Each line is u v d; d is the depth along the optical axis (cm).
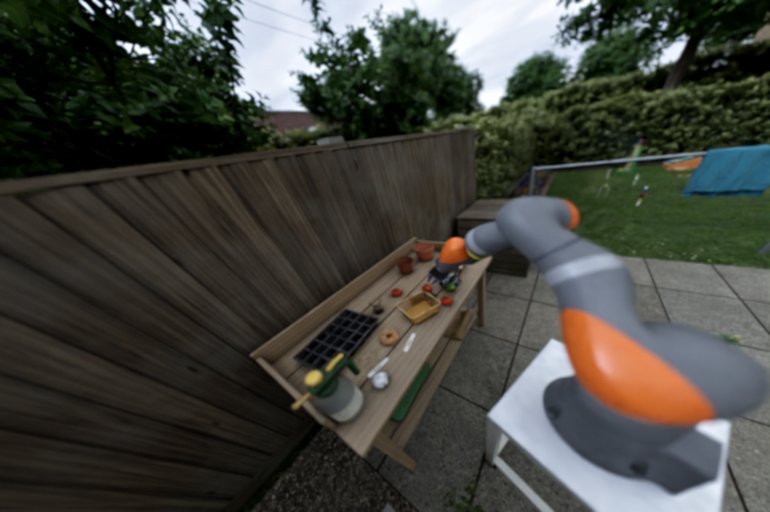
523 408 59.6
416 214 177.1
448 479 101.7
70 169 199.7
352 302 118.6
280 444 114.5
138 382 66.7
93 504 64.4
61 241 51.3
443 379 145.0
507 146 432.2
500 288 218.7
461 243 85.1
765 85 426.3
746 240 219.6
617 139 577.8
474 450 109.5
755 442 95.4
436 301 107.2
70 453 58.9
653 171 492.4
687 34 548.2
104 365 60.5
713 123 485.7
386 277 136.2
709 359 29.2
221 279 78.6
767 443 94.6
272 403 106.1
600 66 2412.8
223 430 90.2
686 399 28.1
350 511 97.9
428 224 195.9
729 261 197.3
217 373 84.0
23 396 51.5
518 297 202.6
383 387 70.9
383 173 135.6
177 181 64.7
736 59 721.8
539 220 46.7
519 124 516.9
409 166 155.5
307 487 107.8
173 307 69.4
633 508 41.7
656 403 29.1
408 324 96.5
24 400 51.8
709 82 765.9
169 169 62.6
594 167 633.9
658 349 31.1
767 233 223.8
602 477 45.9
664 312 161.5
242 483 101.3
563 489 92.9
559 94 983.1
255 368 95.1
